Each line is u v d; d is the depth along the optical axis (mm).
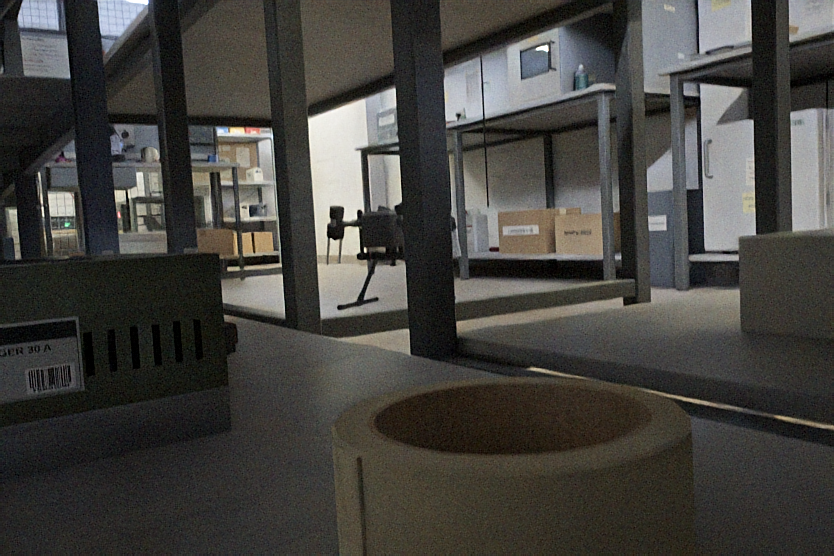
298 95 1006
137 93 2157
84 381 346
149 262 361
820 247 667
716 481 278
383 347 1995
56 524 273
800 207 2665
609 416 227
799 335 690
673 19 3460
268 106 2491
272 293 4046
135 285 357
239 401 458
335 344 666
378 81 2135
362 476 180
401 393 242
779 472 284
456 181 4219
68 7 1183
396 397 236
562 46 3741
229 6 1391
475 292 3439
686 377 554
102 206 1218
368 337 2195
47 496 304
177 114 1172
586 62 3837
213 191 5729
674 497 176
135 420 360
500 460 168
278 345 679
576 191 4475
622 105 1388
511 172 4964
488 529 162
